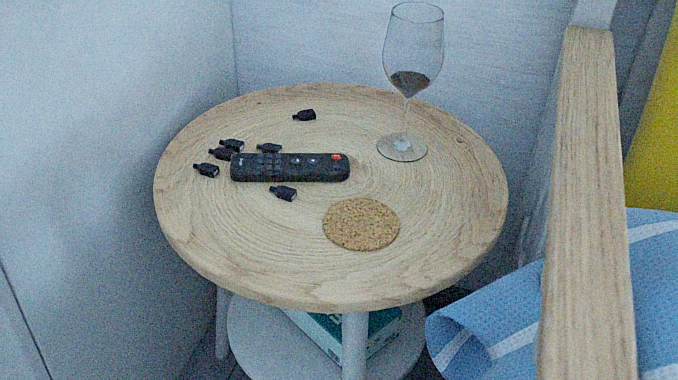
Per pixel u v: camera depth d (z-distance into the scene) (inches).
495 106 40.15
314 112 37.06
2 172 24.96
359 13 39.22
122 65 31.19
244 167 32.16
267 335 39.43
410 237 29.39
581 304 17.76
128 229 35.11
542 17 35.87
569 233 20.12
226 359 47.87
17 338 28.17
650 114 30.45
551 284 18.40
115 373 37.23
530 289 26.79
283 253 28.28
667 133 29.85
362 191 31.98
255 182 32.28
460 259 28.34
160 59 34.48
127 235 35.15
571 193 21.76
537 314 25.82
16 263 26.89
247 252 28.26
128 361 38.46
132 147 33.69
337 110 38.09
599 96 27.18
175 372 45.71
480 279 49.57
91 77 29.05
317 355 38.37
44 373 30.65
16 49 24.27
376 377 37.27
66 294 30.83
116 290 35.29
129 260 35.95
